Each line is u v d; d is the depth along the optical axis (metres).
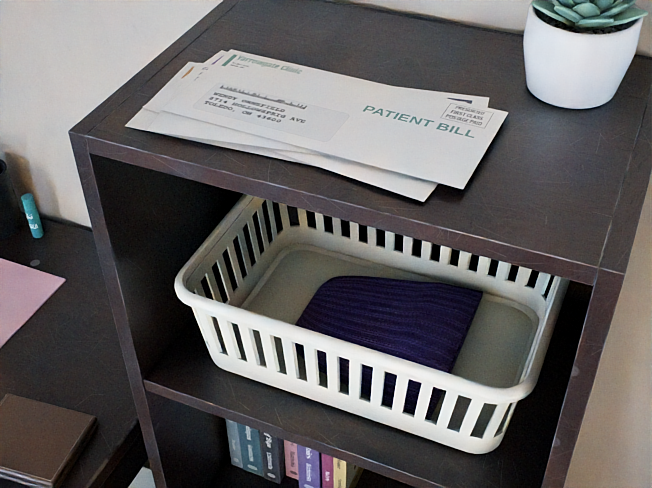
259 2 0.811
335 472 0.997
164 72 0.713
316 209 0.592
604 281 0.529
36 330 1.044
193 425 0.967
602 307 0.542
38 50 1.026
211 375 0.830
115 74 0.998
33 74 1.055
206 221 0.866
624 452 1.036
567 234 0.548
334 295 0.894
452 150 0.607
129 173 0.713
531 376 0.681
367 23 0.775
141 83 0.700
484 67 0.711
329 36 0.757
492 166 0.605
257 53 0.735
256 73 0.694
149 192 0.750
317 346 0.720
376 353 0.702
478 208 0.570
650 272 0.863
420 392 0.719
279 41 0.751
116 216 0.711
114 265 0.729
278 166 0.609
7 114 1.122
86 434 0.909
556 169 0.602
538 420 0.784
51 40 1.007
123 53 0.973
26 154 1.157
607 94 0.653
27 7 0.990
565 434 0.628
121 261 0.736
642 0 0.704
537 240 0.544
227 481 1.067
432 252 0.947
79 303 1.078
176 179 0.788
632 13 0.619
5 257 1.147
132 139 0.638
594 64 0.624
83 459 0.901
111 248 0.717
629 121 0.646
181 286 0.766
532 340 0.848
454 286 0.894
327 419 0.788
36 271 1.122
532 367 0.688
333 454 0.772
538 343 0.708
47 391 0.972
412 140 0.618
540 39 0.633
